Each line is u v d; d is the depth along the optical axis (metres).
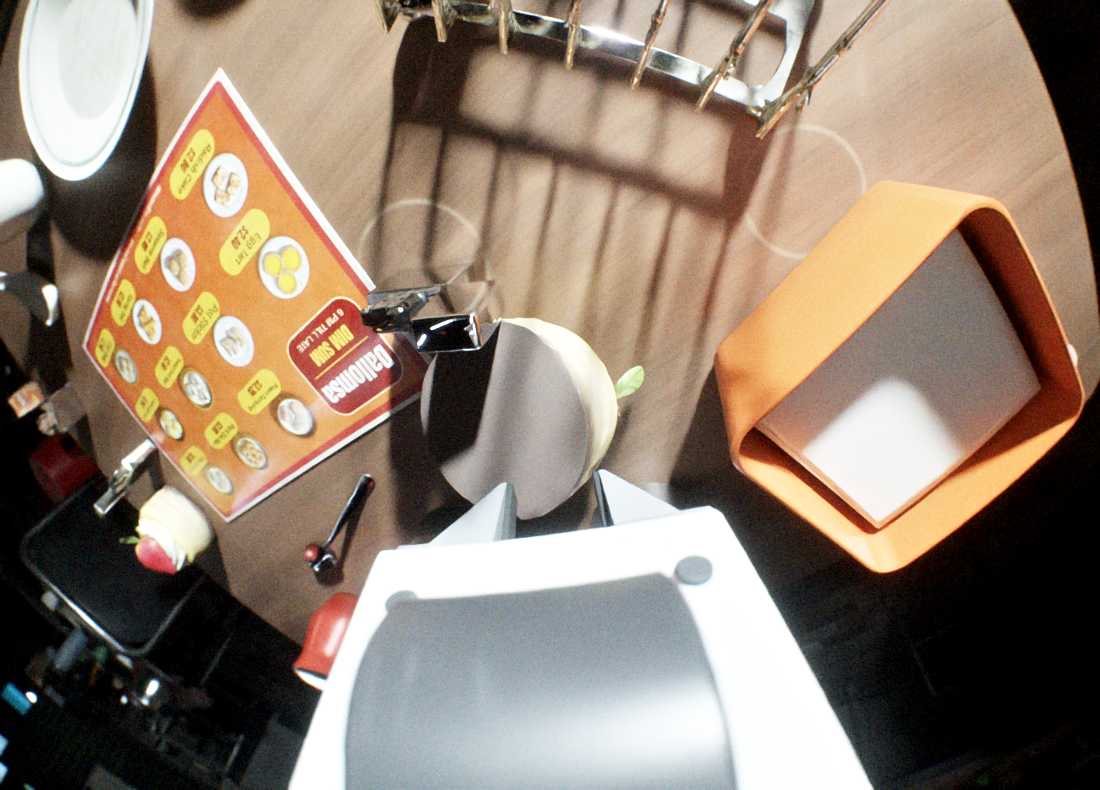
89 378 0.288
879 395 0.157
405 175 0.187
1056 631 1.087
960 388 0.150
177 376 0.265
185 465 0.314
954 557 1.277
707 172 0.173
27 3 0.119
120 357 0.266
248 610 1.282
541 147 0.176
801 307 0.159
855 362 0.152
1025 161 0.139
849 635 1.544
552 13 0.147
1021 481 1.082
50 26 0.127
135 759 2.243
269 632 2.208
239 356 0.247
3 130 0.171
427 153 0.181
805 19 0.123
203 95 0.168
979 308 0.133
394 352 0.232
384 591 0.069
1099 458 0.992
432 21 0.152
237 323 0.235
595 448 0.166
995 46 0.117
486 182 0.186
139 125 0.177
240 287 0.223
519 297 0.211
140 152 0.185
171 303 0.234
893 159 0.156
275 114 0.175
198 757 2.435
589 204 0.186
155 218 0.205
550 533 0.286
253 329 0.236
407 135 0.178
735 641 0.052
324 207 0.197
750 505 0.257
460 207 0.192
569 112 0.168
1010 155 0.140
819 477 0.180
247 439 0.283
